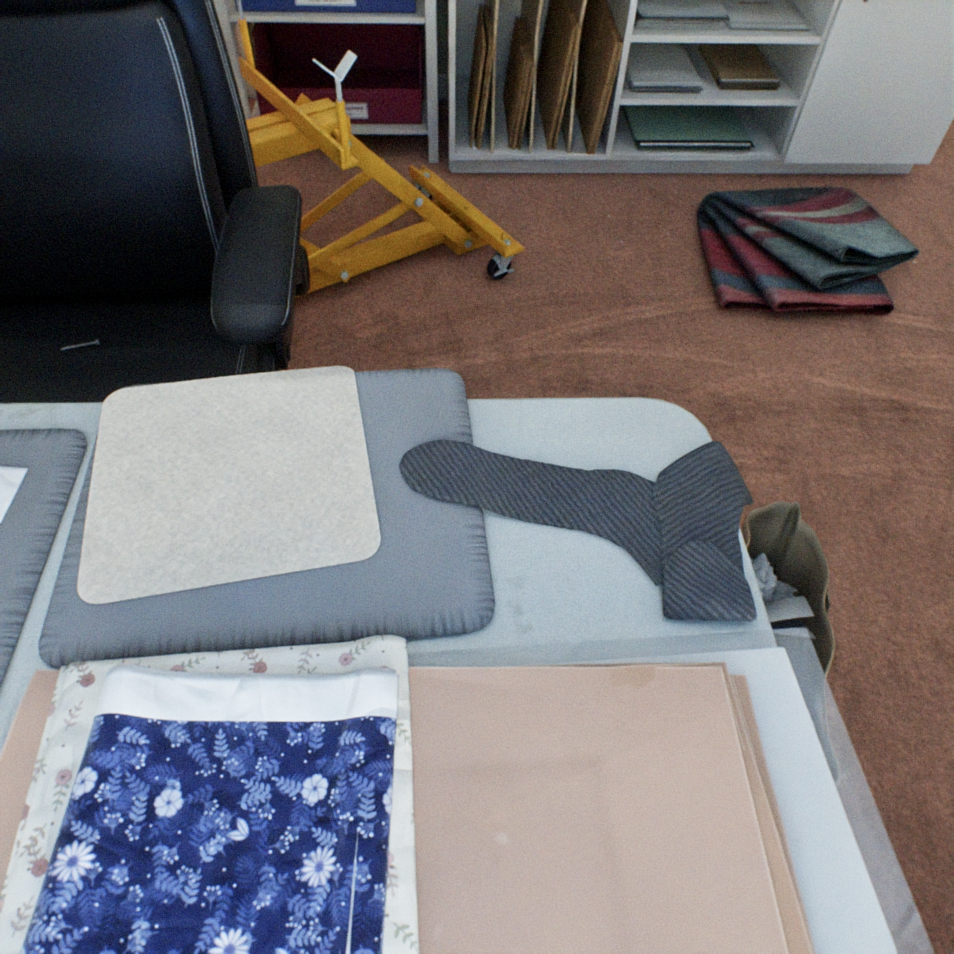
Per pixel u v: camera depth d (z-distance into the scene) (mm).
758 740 525
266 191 938
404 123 2407
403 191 1837
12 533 638
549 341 1929
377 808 466
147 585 604
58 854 442
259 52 2354
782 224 2082
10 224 1008
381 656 536
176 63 937
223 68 1002
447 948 437
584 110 2422
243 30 1698
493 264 2035
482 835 476
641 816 485
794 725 543
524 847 472
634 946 439
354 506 658
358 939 422
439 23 2577
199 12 955
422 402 741
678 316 2004
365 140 2560
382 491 671
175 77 943
